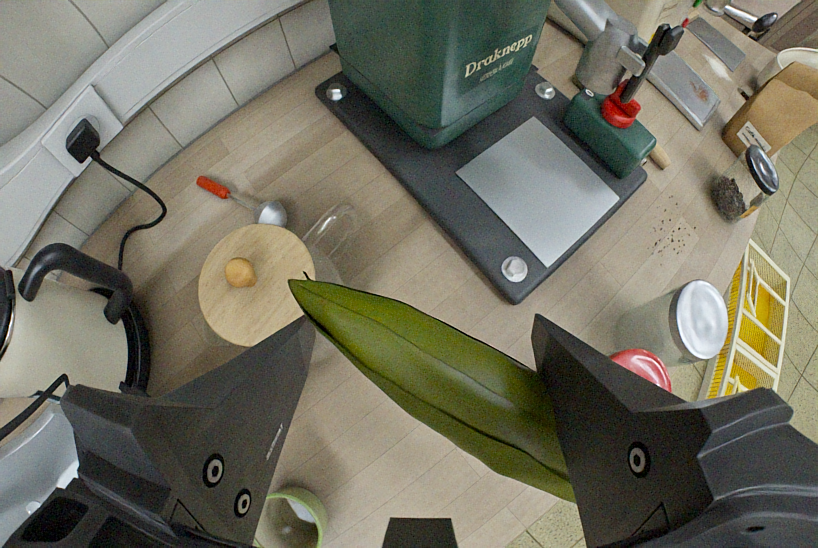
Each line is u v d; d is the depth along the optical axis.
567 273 0.404
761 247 1.339
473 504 0.337
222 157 0.463
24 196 0.249
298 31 0.449
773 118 0.339
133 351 0.367
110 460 0.055
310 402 0.372
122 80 0.279
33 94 0.225
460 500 0.339
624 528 0.062
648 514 0.054
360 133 0.441
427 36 0.265
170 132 0.435
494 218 0.402
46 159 0.251
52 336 0.237
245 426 0.083
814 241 1.338
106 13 0.225
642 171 0.417
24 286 0.202
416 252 0.416
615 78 0.230
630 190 0.411
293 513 0.332
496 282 0.386
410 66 0.309
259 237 0.291
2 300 0.183
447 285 0.404
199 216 0.438
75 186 0.360
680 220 0.421
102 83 0.258
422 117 0.363
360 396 0.373
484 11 0.256
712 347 0.261
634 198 0.430
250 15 0.336
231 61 0.418
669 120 0.470
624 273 0.402
